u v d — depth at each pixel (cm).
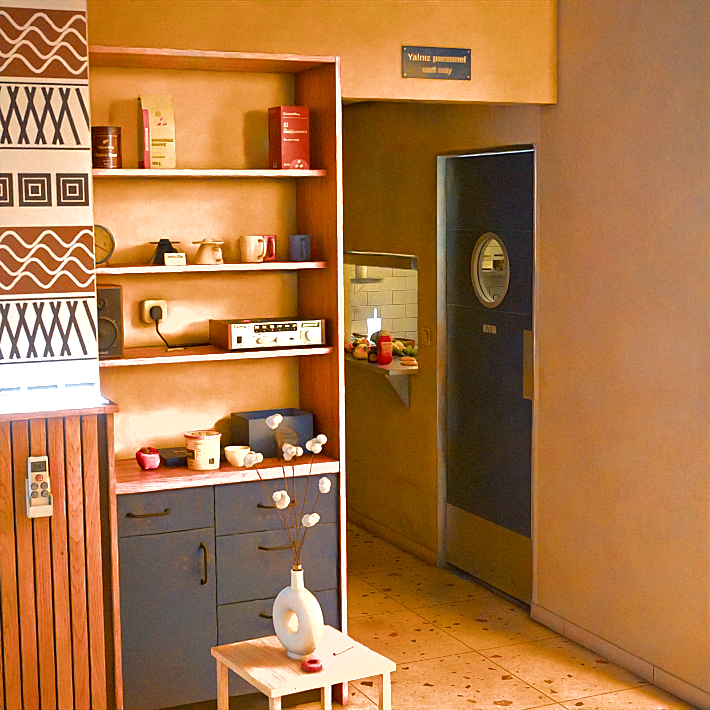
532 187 541.0
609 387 491.3
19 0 325.2
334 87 432.1
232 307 464.2
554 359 525.6
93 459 342.4
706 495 442.2
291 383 476.9
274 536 440.9
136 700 426.3
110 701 353.2
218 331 440.2
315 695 460.5
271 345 437.9
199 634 433.2
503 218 564.3
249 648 355.1
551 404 529.6
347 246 712.8
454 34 491.5
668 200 452.2
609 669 490.7
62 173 334.1
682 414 451.7
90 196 337.7
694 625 452.2
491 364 581.2
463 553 615.8
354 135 695.7
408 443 655.7
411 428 651.5
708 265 434.5
